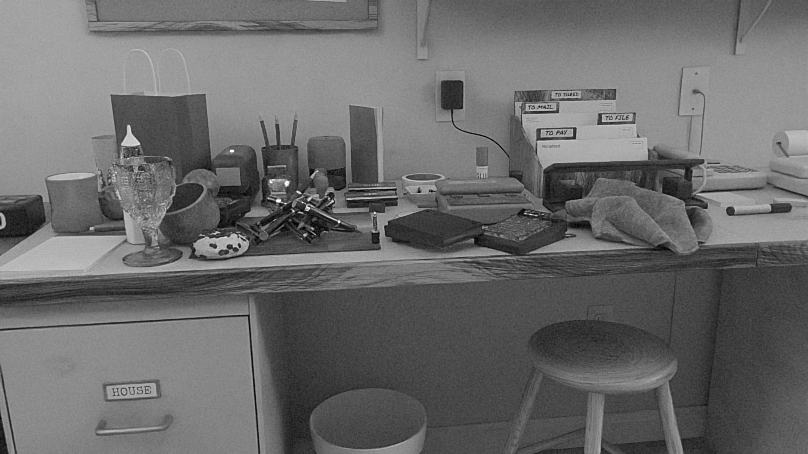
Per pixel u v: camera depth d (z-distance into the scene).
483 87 1.588
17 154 1.496
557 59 1.593
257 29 1.475
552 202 1.304
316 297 1.670
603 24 1.586
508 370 1.790
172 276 0.965
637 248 1.058
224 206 1.192
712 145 1.698
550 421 1.838
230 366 1.034
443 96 1.539
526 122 1.512
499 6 1.545
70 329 0.988
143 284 0.962
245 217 1.267
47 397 1.010
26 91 1.466
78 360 1.002
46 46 1.448
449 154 1.619
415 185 1.467
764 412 1.612
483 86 1.588
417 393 1.773
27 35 1.437
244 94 1.524
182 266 0.996
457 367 1.768
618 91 1.632
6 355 0.986
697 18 1.610
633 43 1.606
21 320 0.976
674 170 1.463
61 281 0.947
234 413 1.055
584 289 1.757
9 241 1.205
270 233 1.094
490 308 1.737
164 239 1.135
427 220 1.089
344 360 1.723
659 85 1.641
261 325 1.089
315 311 1.679
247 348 1.030
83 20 1.444
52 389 1.008
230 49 1.496
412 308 1.710
